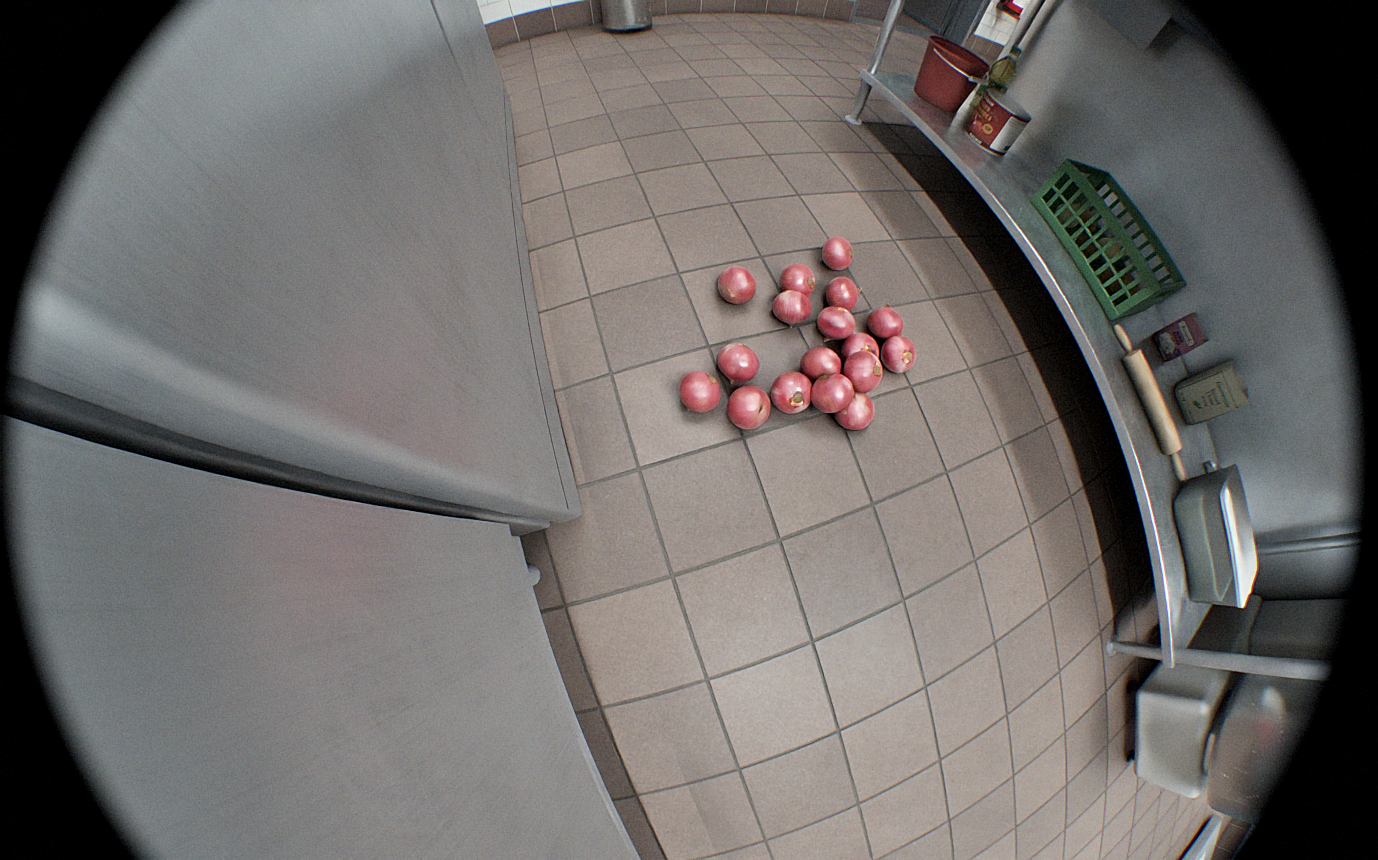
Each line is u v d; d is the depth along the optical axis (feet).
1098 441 2.333
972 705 1.873
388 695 0.471
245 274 0.266
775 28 3.970
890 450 2.274
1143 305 1.694
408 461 0.624
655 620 2.031
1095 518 2.171
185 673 0.165
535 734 0.880
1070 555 2.103
